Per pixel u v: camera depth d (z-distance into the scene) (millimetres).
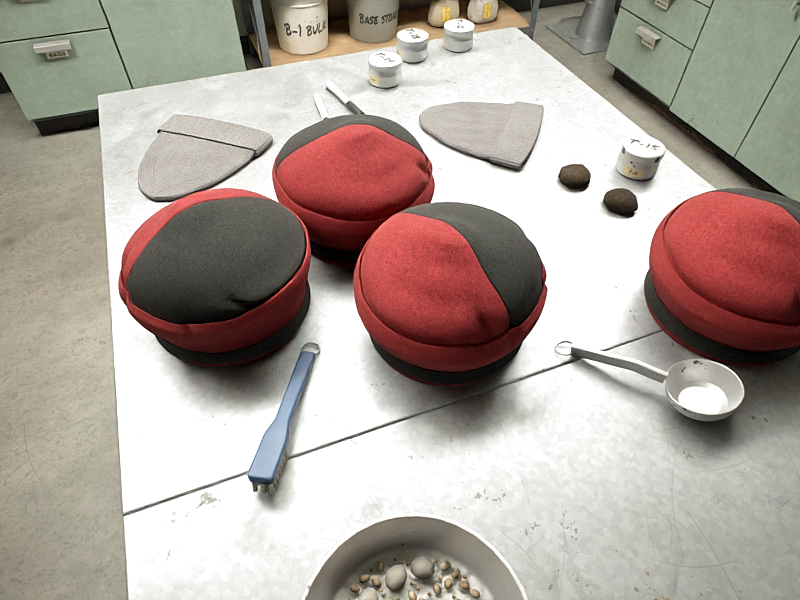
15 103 2673
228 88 1064
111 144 936
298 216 689
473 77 1101
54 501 1398
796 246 564
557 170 897
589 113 1014
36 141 2460
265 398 612
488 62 1144
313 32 2703
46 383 1629
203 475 553
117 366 638
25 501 1398
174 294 550
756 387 626
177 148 911
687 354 656
